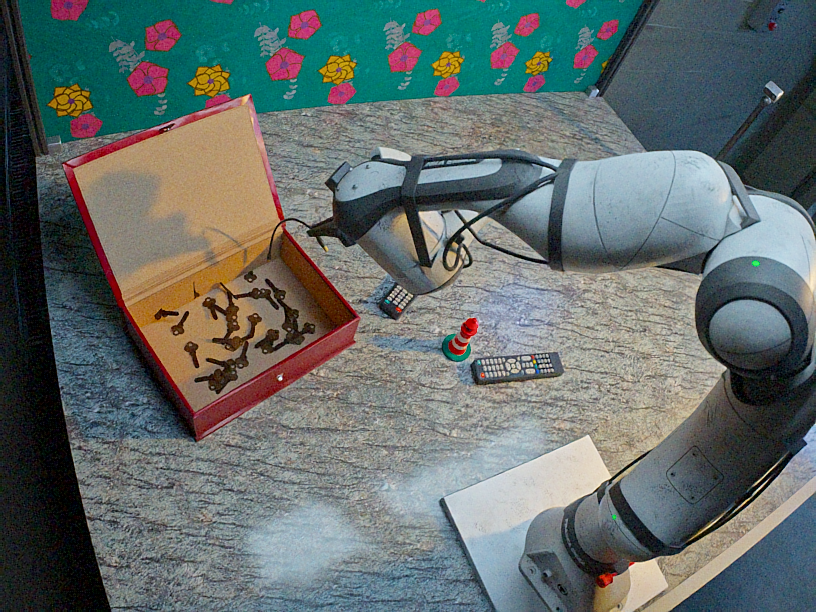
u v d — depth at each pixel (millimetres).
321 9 1182
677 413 1210
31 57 958
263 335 1045
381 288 1179
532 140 1579
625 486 653
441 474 1003
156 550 810
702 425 595
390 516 940
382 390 1060
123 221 873
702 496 596
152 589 778
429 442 1029
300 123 1375
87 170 811
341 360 1070
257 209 1032
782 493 1171
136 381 941
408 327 1146
